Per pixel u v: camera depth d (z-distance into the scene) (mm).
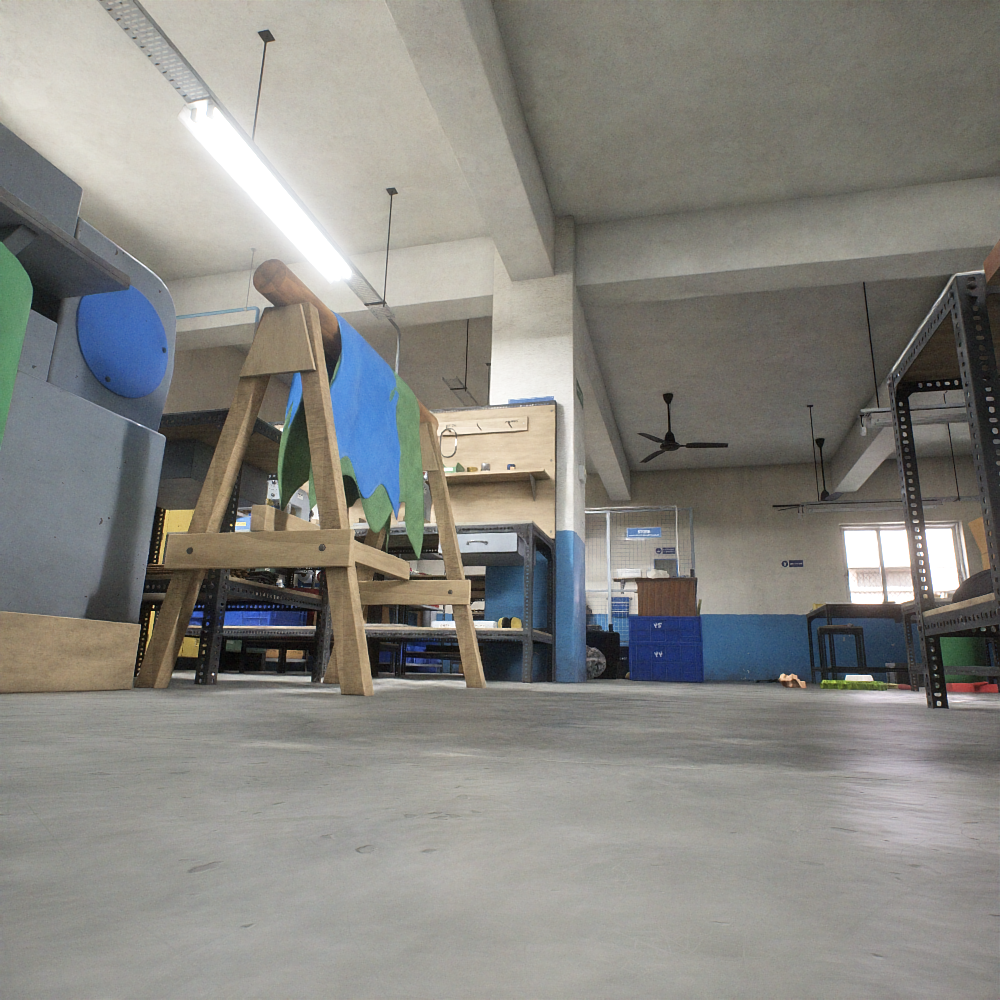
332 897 171
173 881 180
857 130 3902
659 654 5780
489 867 200
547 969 132
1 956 132
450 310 5029
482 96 3172
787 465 10026
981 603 1187
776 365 6866
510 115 3497
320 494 1528
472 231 4883
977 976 134
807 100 3707
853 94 3662
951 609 1333
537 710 1015
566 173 4293
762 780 381
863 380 7162
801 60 3468
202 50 3494
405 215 4728
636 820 269
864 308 5772
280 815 263
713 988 126
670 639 5787
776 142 4004
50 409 1552
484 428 4355
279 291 1612
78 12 3305
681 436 8975
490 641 4022
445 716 838
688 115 3826
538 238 4201
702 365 6905
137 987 121
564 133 3975
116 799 286
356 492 2119
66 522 1580
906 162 4134
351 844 222
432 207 4640
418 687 2106
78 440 1621
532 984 126
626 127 3920
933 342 1446
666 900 175
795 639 9437
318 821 254
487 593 4185
